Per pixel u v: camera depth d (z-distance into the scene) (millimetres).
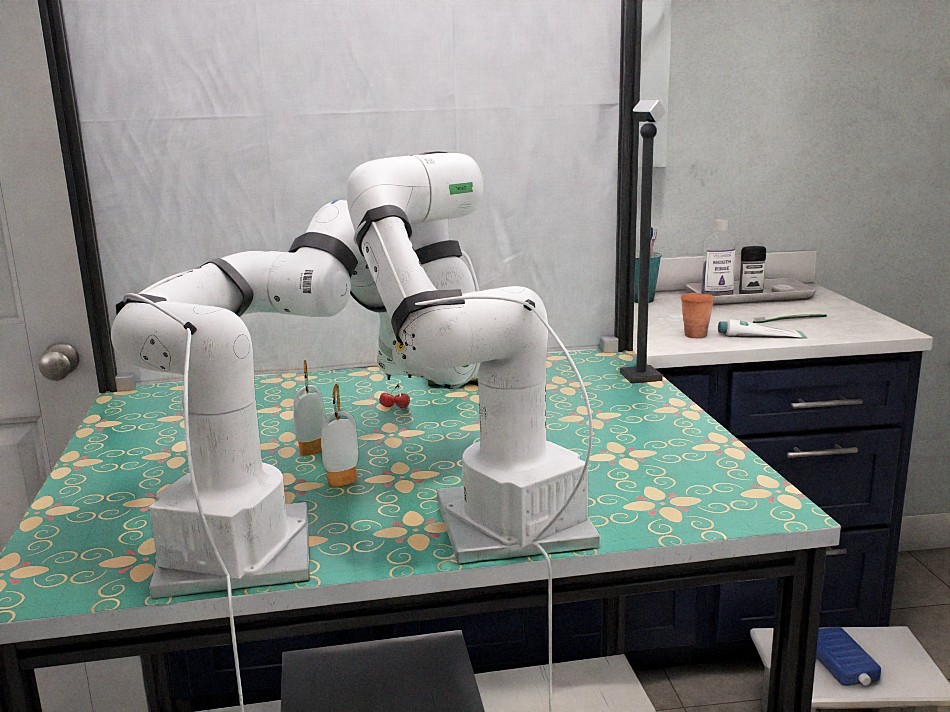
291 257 1187
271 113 1631
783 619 1211
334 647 1745
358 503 1234
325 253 1174
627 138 1720
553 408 1554
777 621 1217
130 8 1545
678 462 1333
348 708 1578
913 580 2717
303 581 1050
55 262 1773
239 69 1604
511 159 1729
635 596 2178
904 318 2660
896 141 2502
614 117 1740
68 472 1356
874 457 2147
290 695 1615
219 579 1030
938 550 2877
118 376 1691
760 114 2433
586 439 1423
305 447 1385
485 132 1703
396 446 1416
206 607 1024
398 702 1590
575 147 1745
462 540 1095
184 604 1018
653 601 2188
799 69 2412
